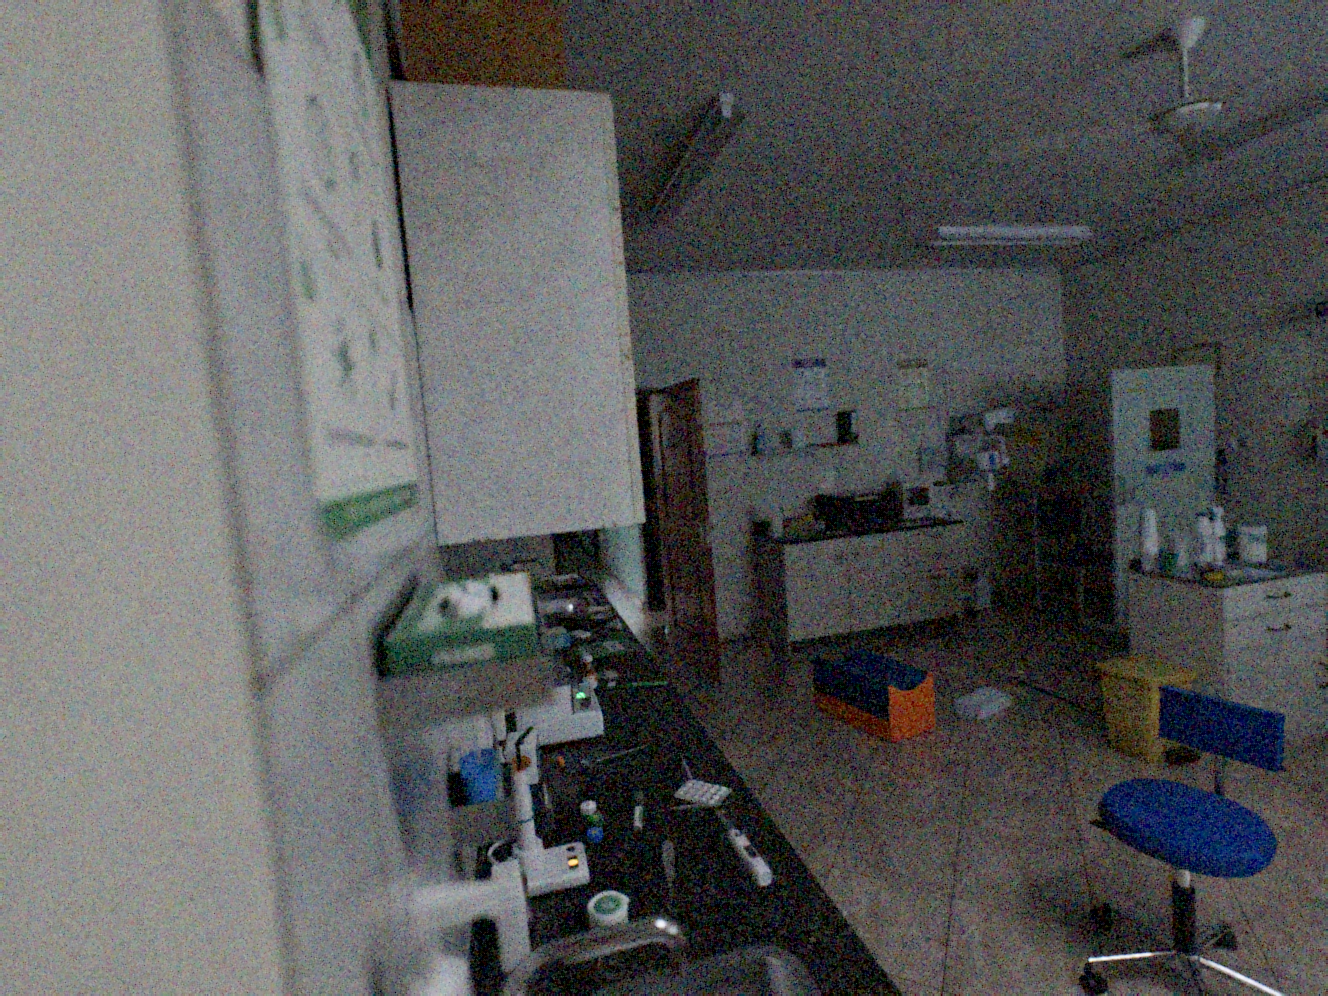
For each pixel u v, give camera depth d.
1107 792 1.809
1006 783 2.790
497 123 0.912
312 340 0.384
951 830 2.496
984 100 2.603
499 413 0.933
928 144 2.967
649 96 2.378
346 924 0.345
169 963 0.195
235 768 0.250
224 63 0.289
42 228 0.170
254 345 0.293
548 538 4.720
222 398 0.260
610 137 0.952
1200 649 2.897
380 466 0.555
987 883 2.194
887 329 5.288
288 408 0.331
